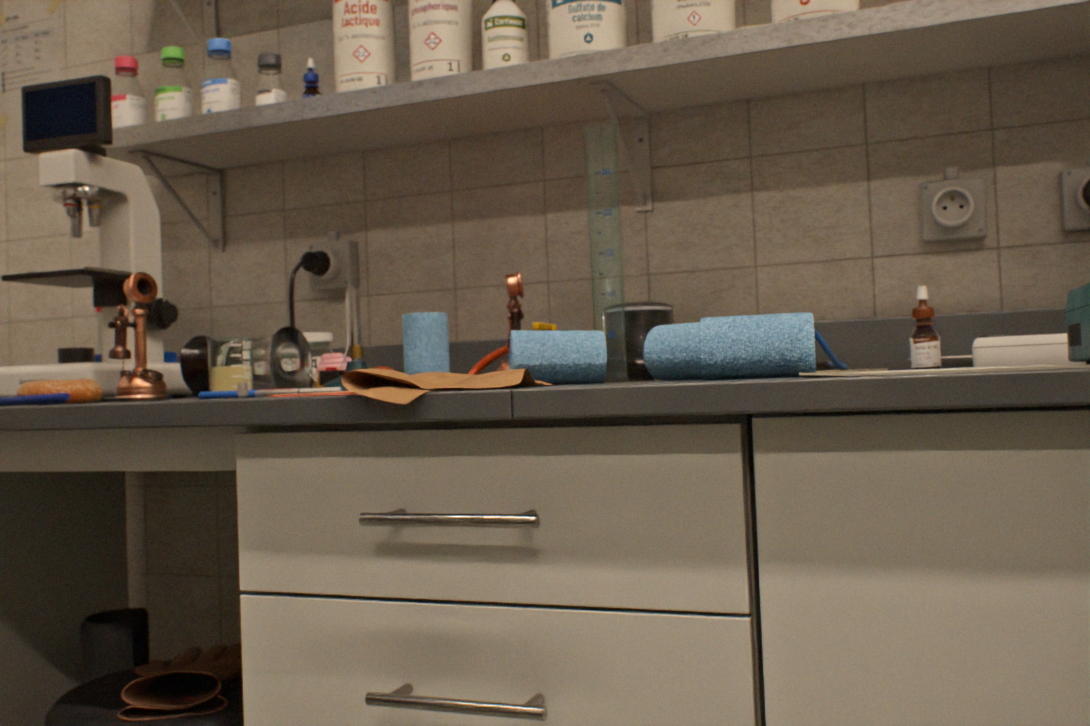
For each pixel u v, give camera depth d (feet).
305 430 3.415
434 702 2.996
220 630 5.765
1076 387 2.417
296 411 3.196
